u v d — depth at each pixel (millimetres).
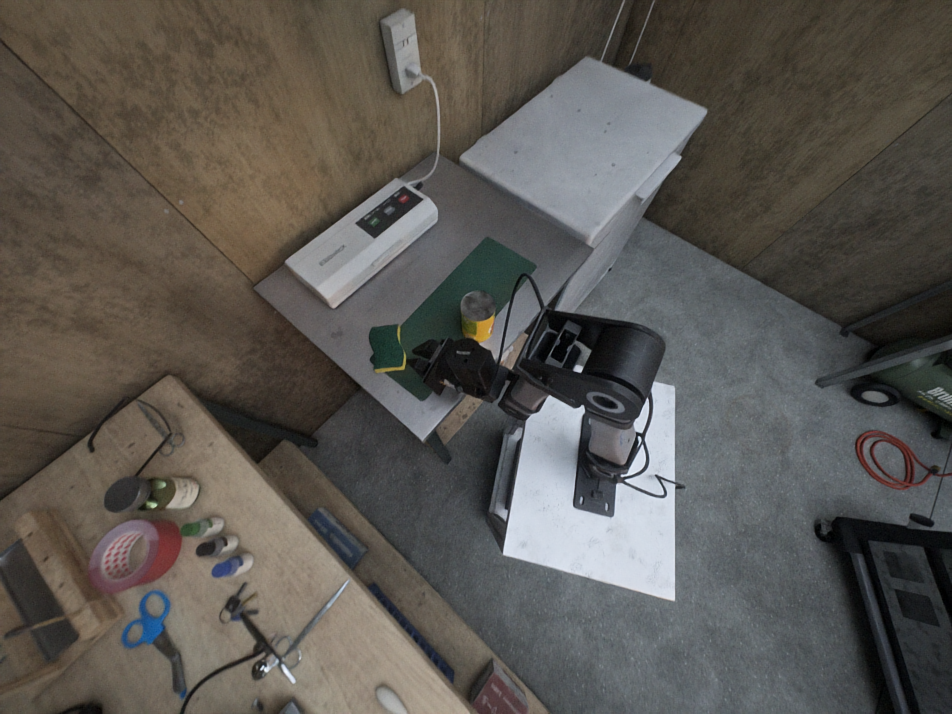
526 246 880
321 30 618
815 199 1470
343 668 581
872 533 1211
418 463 1481
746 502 1433
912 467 1489
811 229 1555
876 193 1339
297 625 603
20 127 435
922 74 1087
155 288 665
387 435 1527
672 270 1902
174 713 557
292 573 634
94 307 608
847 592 1313
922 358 1387
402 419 699
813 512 1422
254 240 759
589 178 980
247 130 622
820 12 1127
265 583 627
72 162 485
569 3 1095
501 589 1302
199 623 604
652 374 303
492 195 950
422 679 576
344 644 593
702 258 1937
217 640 594
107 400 727
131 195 554
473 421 1556
